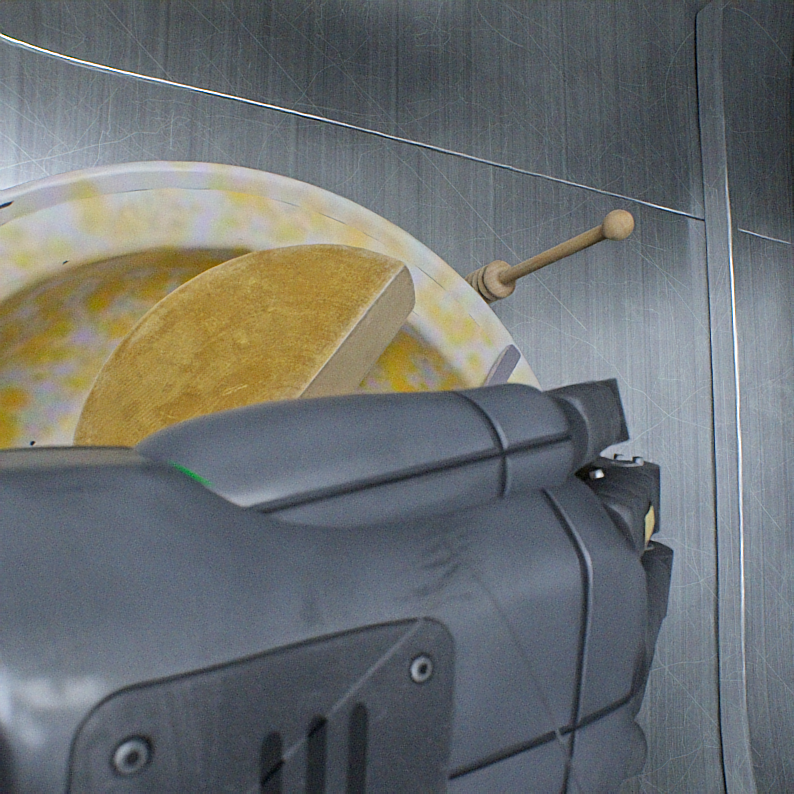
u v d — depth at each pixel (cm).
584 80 37.9
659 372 38.9
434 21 33.2
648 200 39.6
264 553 6.2
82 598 5.1
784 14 47.7
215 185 20.3
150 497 6.0
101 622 5.1
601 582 8.2
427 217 32.1
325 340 18.2
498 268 30.7
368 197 30.6
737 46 45.3
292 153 29.0
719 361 40.5
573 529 8.3
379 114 31.2
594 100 38.2
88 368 23.7
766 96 46.5
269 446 6.9
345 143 30.3
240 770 5.4
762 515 42.6
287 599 6.1
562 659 7.8
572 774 8.2
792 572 43.7
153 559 5.6
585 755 8.4
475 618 7.1
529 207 35.2
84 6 25.4
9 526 5.3
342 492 6.9
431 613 6.8
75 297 21.0
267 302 19.2
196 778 5.1
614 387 12.3
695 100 42.7
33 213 17.9
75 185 18.3
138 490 6.0
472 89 34.0
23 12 24.4
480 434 8.0
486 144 34.1
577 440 9.1
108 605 5.2
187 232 20.2
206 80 27.4
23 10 24.4
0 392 21.4
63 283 19.6
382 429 7.5
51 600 5.0
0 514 5.3
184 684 5.1
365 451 7.2
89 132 25.1
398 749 6.4
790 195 47.0
